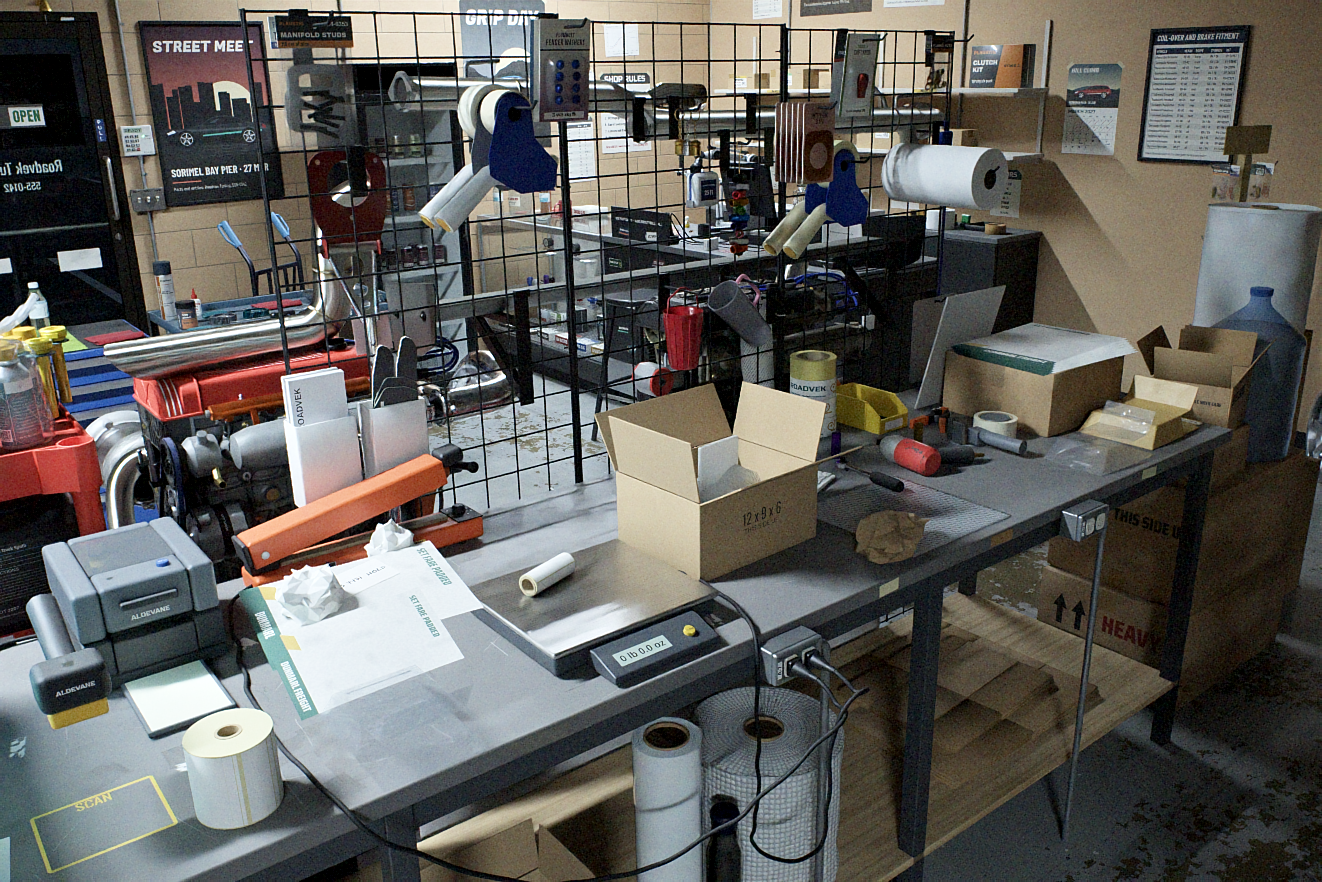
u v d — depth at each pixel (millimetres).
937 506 2208
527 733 1470
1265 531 3158
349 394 2417
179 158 5727
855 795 2430
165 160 5686
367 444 2034
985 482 2331
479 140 1994
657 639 1648
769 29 7242
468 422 5820
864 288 3005
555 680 1598
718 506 1875
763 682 2960
